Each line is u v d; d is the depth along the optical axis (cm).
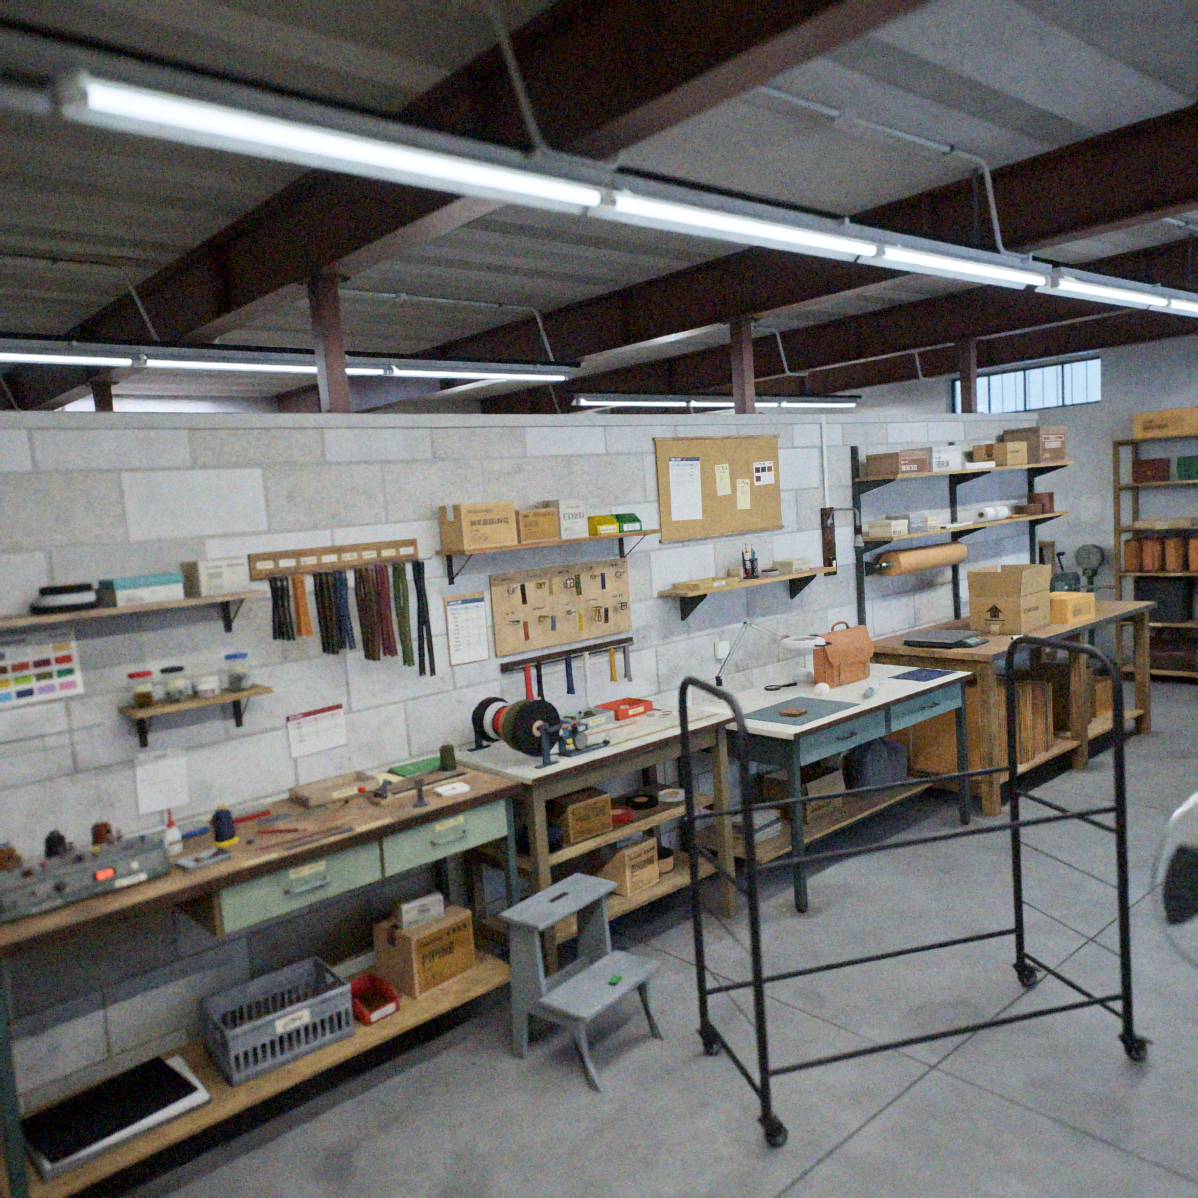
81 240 396.3
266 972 339.5
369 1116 304.1
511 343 644.6
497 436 396.2
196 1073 301.6
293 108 194.2
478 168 229.8
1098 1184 255.2
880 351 699.9
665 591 456.3
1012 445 624.0
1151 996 340.4
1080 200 375.3
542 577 411.5
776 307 475.6
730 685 495.6
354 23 238.2
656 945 401.8
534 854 351.5
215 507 322.9
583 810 381.8
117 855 266.5
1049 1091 292.8
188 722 319.3
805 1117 287.8
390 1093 314.9
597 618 427.1
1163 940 378.6
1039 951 375.7
